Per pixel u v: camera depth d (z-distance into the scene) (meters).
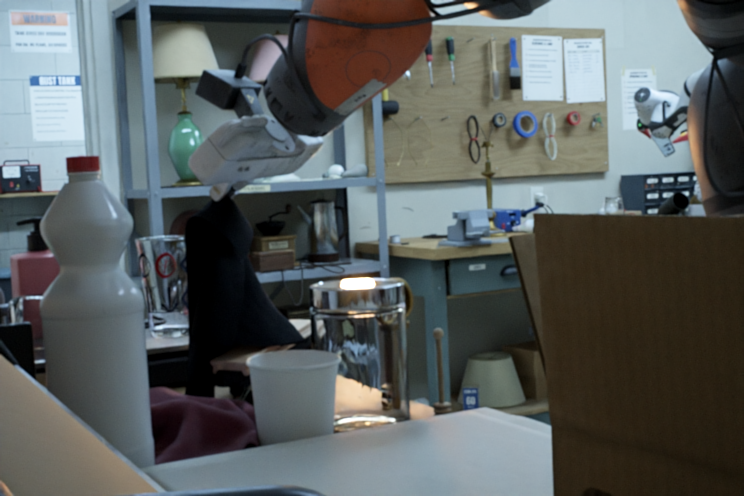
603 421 0.465
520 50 4.574
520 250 0.521
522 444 0.961
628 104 4.908
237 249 1.272
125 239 0.972
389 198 4.344
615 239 0.441
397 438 1.003
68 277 0.956
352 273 3.880
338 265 3.914
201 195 3.968
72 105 6.471
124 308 0.954
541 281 0.488
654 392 0.435
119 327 0.952
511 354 4.407
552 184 4.728
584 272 0.461
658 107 4.014
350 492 0.841
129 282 0.977
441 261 3.807
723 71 1.358
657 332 0.428
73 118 6.478
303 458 0.949
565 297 0.475
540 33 4.619
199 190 3.591
